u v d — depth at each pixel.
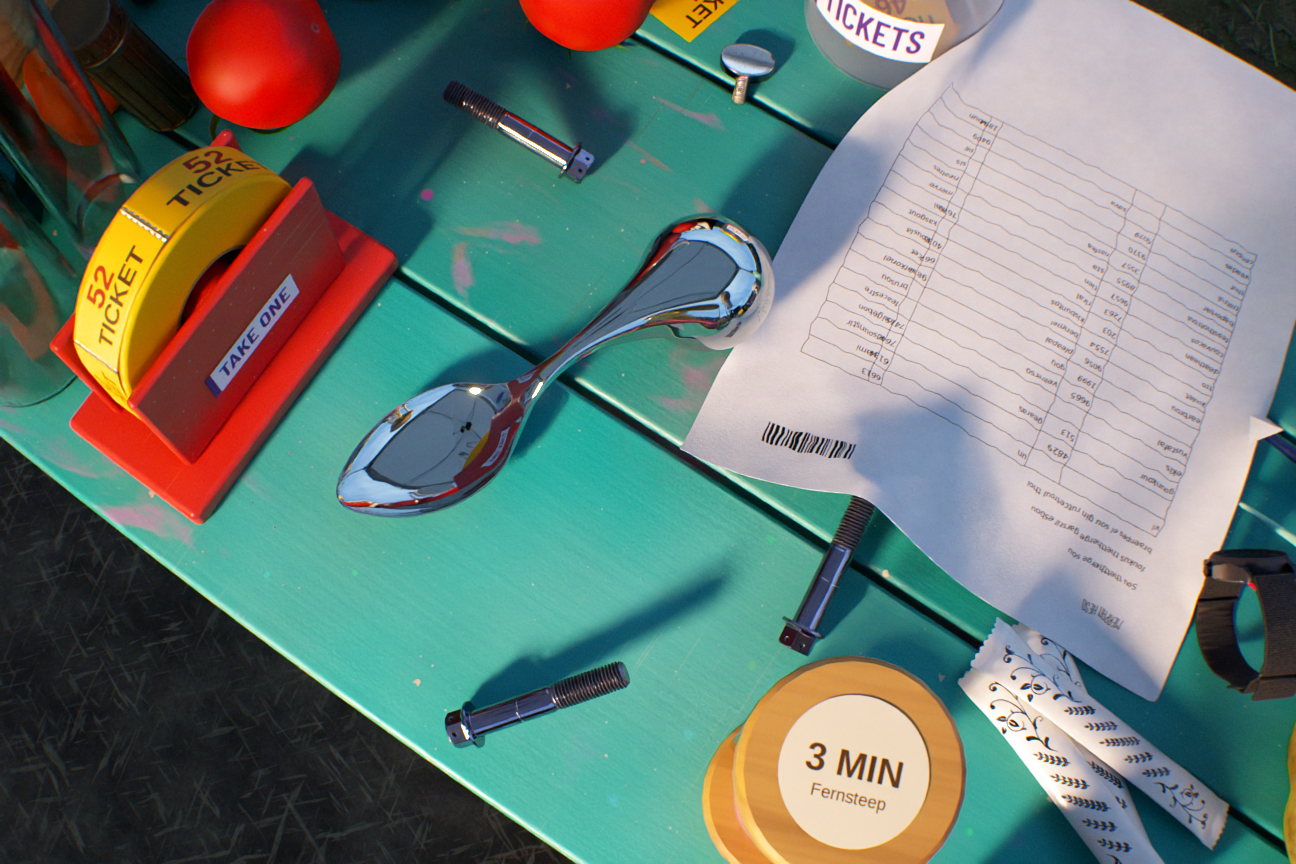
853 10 0.491
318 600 0.476
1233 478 0.476
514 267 0.512
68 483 0.490
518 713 0.446
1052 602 0.468
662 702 0.464
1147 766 0.440
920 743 0.332
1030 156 0.525
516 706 0.446
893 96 0.508
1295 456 0.472
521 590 0.476
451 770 0.458
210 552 0.481
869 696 0.336
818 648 0.468
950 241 0.513
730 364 0.495
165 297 0.411
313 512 0.485
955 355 0.499
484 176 0.524
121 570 1.240
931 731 0.333
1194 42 0.543
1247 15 1.419
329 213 0.508
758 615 0.472
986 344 0.500
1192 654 0.465
